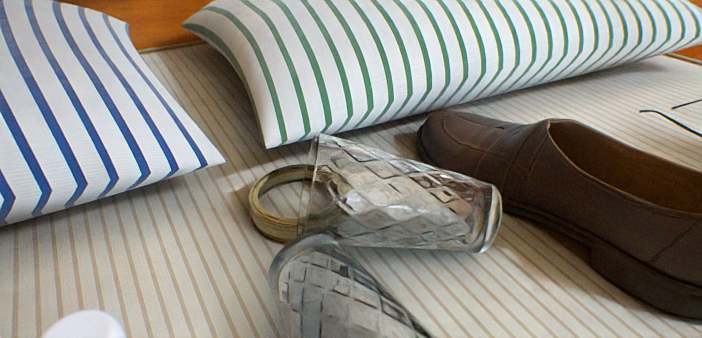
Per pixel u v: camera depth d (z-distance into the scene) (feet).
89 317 0.718
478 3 1.692
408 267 1.209
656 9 1.936
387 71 1.509
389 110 1.553
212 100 1.955
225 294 1.146
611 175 1.317
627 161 1.253
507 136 1.358
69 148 1.195
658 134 1.728
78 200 1.252
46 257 1.236
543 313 1.097
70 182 1.201
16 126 1.169
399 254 1.247
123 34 1.816
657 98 1.970
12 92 1.213
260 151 1.645
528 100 1.937
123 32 1.879
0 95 1.199
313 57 1.509
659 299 1.082
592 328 1.067
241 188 1.477
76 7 1.885
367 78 1.488
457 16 1.638
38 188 1.174
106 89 1.315
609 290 1.153
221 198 1.436
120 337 0.708
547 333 1.055
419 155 1.621
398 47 1.535
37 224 1.337
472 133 1.452
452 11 1.644
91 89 1.295
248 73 1.603
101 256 1.240
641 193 1.258
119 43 1.632
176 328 1.069
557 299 1.129
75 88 1.278
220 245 1.277
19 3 1.650
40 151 1.170
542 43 1.721
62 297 1.133
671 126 1.776
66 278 1.179
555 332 1.057
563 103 1.917
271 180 1.450
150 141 1.282
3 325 1.074
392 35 1.550
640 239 1.067
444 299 1.127
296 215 1.379
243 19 1.810
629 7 1.891
